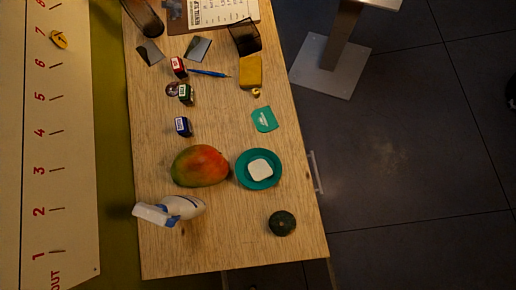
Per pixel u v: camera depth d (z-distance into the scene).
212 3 0.850
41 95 0.482
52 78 0.516
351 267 1.451
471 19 1.685
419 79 1.637
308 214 0.683
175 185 0.738
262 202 0.702
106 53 0.752
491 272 1.376
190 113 0.780
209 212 0.712
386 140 1.578
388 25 1.737
